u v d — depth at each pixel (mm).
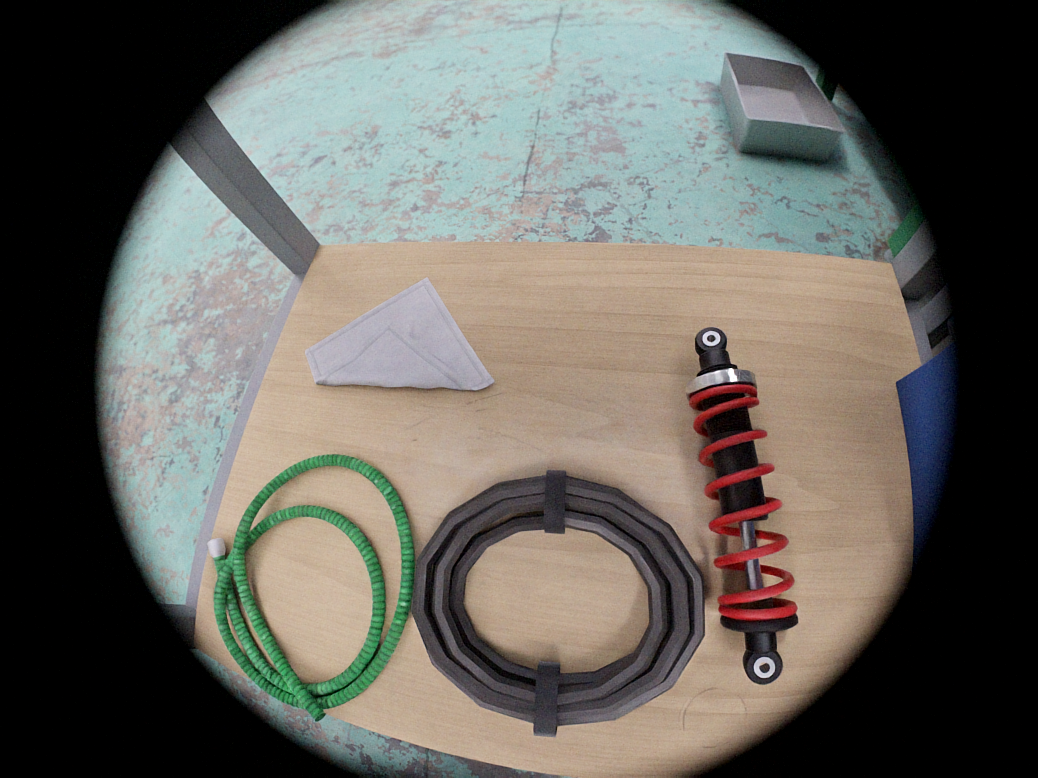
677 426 415
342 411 477
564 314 490
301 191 995
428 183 924
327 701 334
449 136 994
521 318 496
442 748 320
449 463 433
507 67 1112
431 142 994
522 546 388
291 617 385
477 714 330
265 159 1105
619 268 507
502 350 481
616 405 434
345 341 518
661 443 411
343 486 438
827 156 786
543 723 294
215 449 710
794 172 796
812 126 721
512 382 462
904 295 450
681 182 819
